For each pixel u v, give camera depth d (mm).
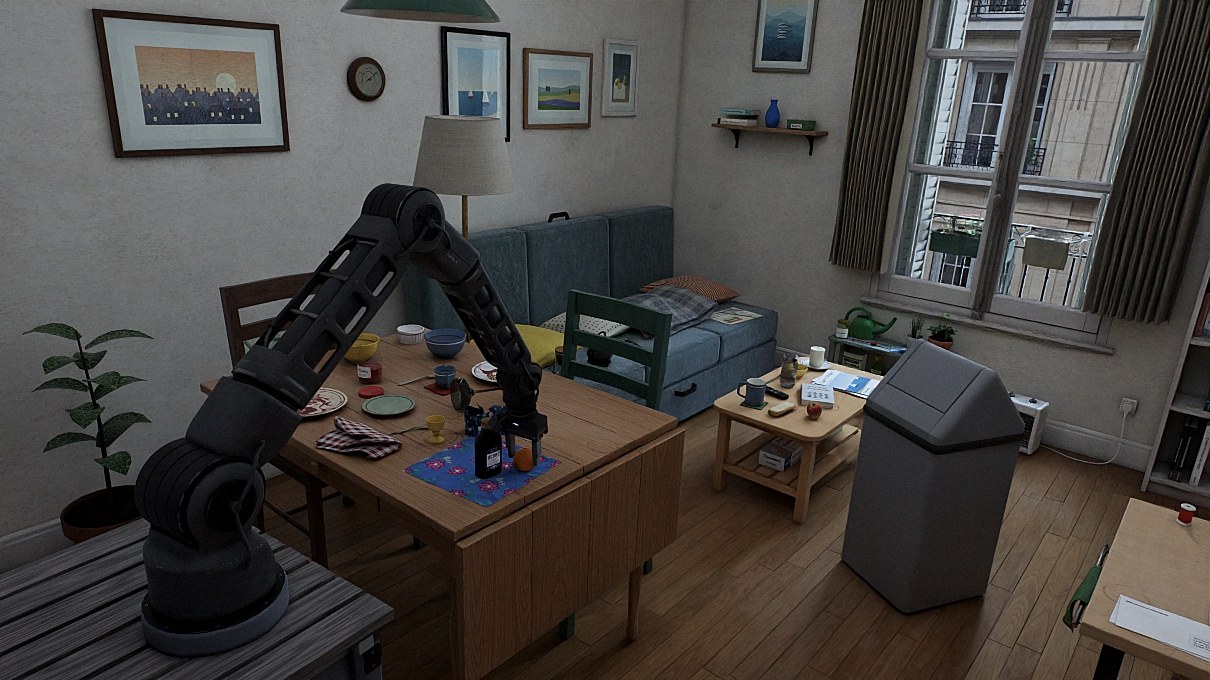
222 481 1080
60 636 1134
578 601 1968
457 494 1736
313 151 3082
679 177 4981
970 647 2454
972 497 2509
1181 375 3487
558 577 1875
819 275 4518
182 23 2604
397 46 3257
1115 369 3669
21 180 2379
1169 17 3131
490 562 1667
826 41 4192
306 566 1318
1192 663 1333
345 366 2449
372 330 3498
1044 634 2529
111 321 2665
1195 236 3366
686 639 2431
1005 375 3988
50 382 2406
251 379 1147
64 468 2661
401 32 3256
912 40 3773
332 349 2841
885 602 2651
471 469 1849
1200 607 1483
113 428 2567
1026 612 2633
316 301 1237
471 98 3599
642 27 4424
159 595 1099
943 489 2446
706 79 4703
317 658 1117
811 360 3647
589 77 4167
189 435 1132
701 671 2301
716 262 4946
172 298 2802
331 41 3031
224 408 1128
